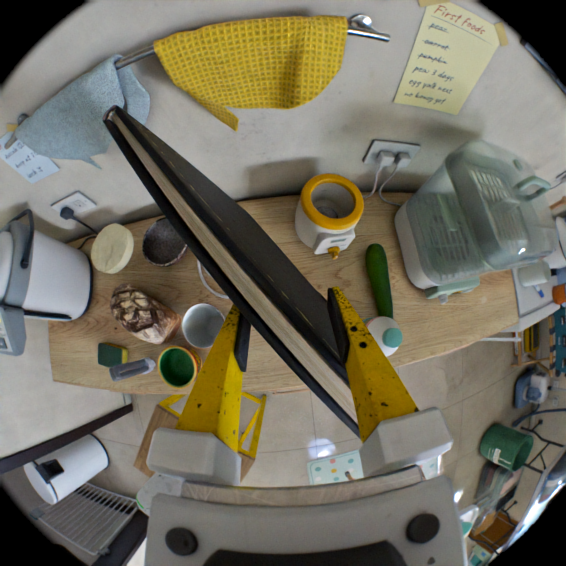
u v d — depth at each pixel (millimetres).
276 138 356
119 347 449
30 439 373
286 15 131
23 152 170
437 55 154
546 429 864
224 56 144
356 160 433
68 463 719
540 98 122
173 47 119
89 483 1019
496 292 503
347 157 422
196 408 52
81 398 786
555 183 364
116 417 1005
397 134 345
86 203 387
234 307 90
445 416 1205
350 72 218
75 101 121
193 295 493
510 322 486
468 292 501
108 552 372
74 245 515
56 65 84
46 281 318
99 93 129
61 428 578
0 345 203
